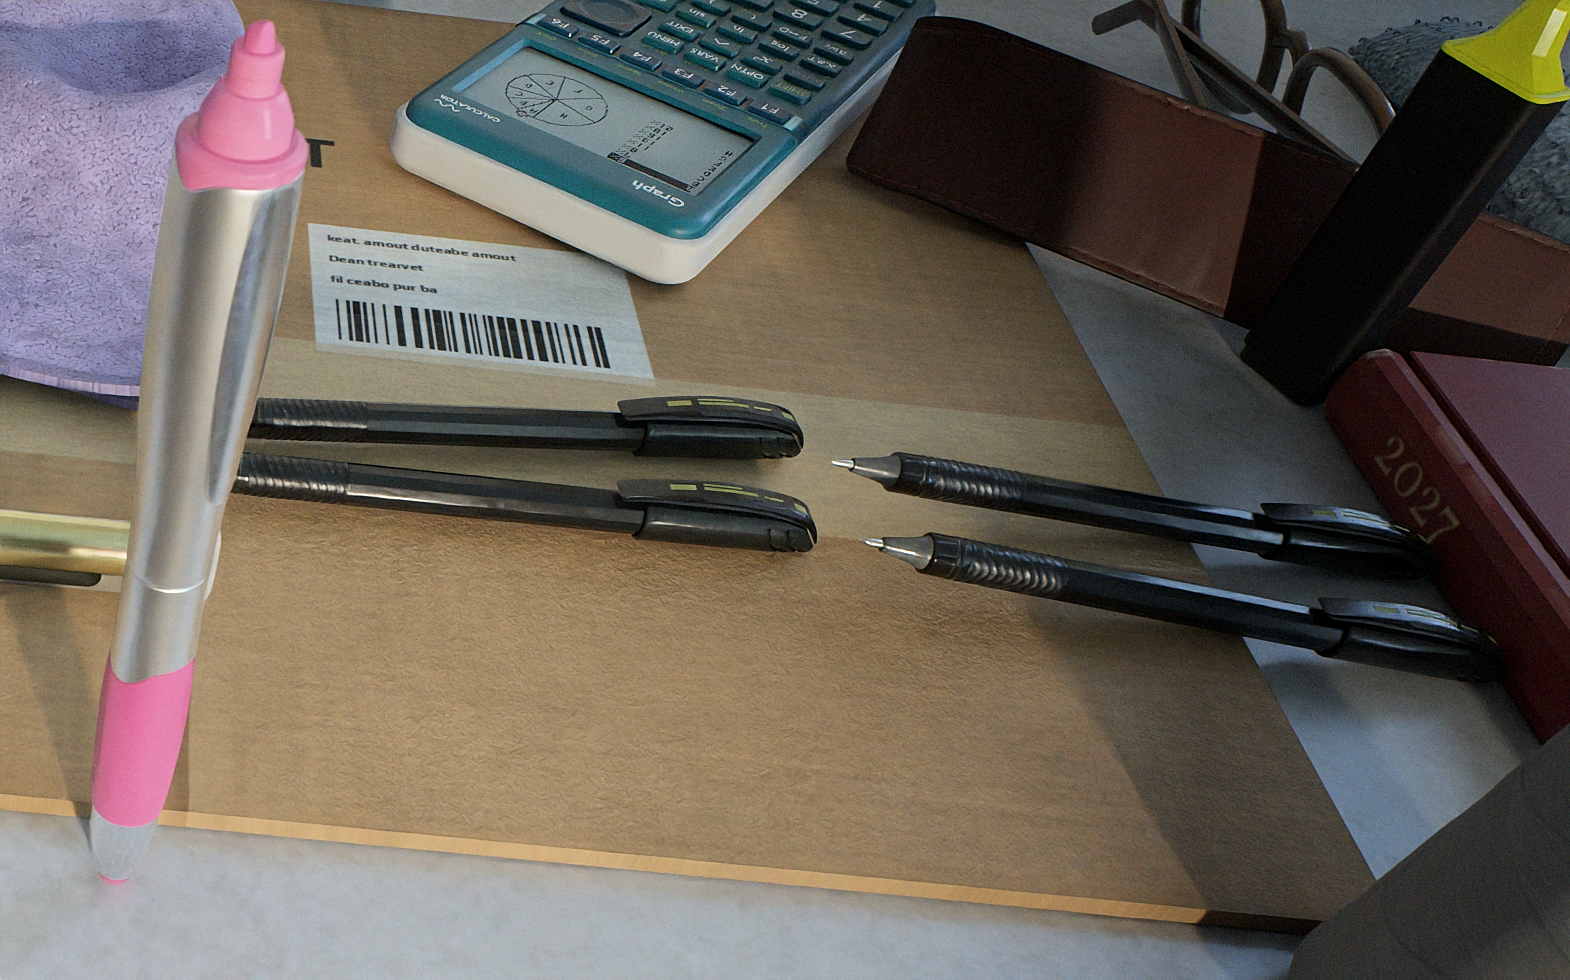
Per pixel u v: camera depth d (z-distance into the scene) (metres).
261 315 0.205
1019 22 0.546
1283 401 0.421
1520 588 0.355
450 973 0.287
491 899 0.298
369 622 0.333
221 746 0.309
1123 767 0.327
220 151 0.192
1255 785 0.327
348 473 0.347
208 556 0.236
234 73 0.188
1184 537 0.369
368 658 0.327
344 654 0.327
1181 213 0.433
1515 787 0.256
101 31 0.428
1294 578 0.376
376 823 0.300
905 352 0.411
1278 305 0.417
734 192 0.417
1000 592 0.357
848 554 0.360
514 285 0.413
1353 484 0.401
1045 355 0.415
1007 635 0.348
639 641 0.337
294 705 0.317
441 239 0.424
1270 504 0.369
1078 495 0.363
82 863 0.295
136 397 0.365
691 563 0.353
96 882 0.292
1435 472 0.379
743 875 0.304
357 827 0.299
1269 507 0.369
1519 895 0.249
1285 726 0.338
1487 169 0.371
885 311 0.421
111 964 0.282
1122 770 0.326
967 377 0.406
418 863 0.302
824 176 0.461
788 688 0.332
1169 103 0.428
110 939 0.285
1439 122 0.376
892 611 0.350
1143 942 0.305
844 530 0.365
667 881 0.304
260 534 0.347
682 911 0.300
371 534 0.350
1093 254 0.440
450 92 0.436
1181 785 0.325
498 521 0.356
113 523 0.324
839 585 0.353
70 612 0.327
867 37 0.475
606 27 0.466
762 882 0.306
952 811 0.315
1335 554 0.370
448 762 0.311
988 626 0.349
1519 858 0.249
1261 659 0.358
